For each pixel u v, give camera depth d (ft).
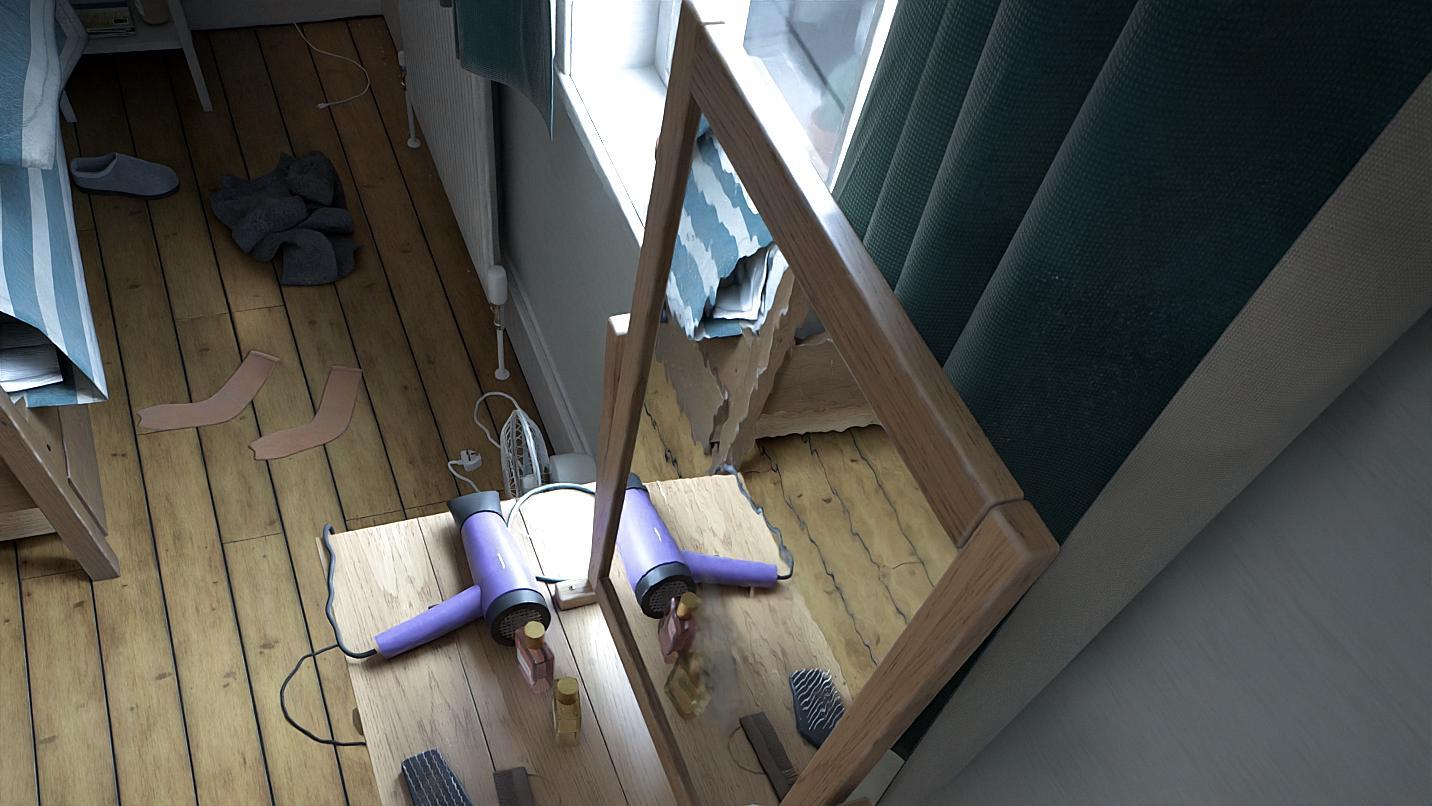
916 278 1.945
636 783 3.503
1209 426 1.556
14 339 5.941
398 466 7.392
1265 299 1.392
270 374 7.745
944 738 2.489
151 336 7.847
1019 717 2.811
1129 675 2.366
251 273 8.249
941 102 1.809
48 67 5.967
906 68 1.931
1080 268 1.712
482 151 6.507
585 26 5.001
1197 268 1.682
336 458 7.391
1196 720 2.213
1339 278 1.337
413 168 8.999
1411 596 1.726
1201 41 1.409
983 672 2.209
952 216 1.823
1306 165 1.517
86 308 6.264
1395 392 1.675
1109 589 1.917
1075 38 1.565
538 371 7.344
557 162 5.777
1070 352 1.862
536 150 6.141
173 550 6.909
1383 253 1.299
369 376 7.802
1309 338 1.406
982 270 1.910
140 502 7.086
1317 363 1.435
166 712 6.313
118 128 8.956
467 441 7.549
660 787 3.501
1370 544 1.766
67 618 6.599
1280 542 1.919
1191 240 1.647
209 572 6.841
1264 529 1.943
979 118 1.694
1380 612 1.779
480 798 3.442
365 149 9.075
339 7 9.821
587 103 5.083
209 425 7.463
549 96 4.639
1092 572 1.875
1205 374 1.498
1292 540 1.895
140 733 6.233
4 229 5.729
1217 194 1.580
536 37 4.650
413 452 7.465
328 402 7.633
